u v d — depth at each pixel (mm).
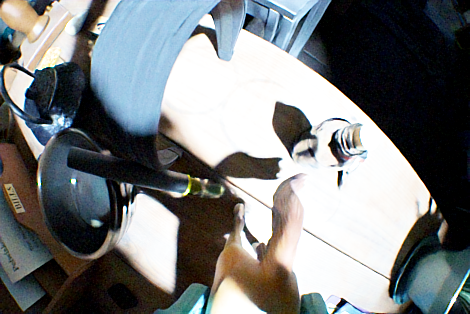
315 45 1068
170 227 184
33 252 115
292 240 79
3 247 79
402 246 183
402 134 1055
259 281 70
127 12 52
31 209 141
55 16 166
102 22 173
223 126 186
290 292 70
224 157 186
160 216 184
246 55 189
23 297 72
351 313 163
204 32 189
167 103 187
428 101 1067
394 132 1058
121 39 54
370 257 183
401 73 1068
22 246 106
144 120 68
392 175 186
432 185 1045
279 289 68
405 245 183
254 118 187
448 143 1057
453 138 1060
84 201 167
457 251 101
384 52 1073
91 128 186
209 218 184
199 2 53
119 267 182
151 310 181
